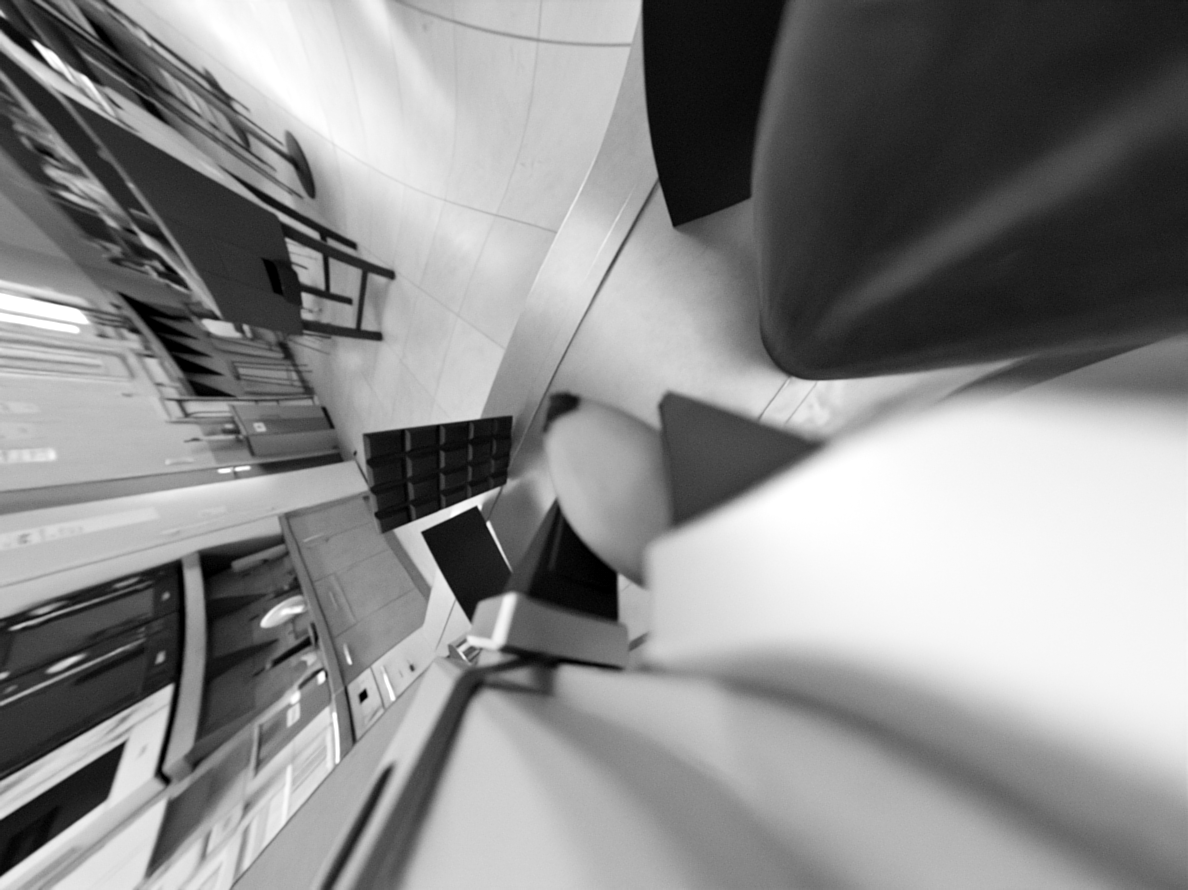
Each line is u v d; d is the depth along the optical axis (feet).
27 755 4.783
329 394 11.509
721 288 0.430
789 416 0.402
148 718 5.006
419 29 4.215
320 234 6.657
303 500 7.497
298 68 6.516
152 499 6.423
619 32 2.693
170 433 9.320
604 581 0.193
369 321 7.393
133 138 3.717
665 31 0.213
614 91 2.773
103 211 9.596
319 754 5.188
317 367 12.256
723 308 0.435
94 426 8.968
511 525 0.818
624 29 2.668
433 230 4.999
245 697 5.776
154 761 4.817
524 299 3.986
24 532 5.789
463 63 3.863
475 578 0.744
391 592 7.031
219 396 11.079
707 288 0.442
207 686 5.767
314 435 10.822
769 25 0.228
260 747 4.838
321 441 11.255
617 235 0.495
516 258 3.943
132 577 5.984
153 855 4.899
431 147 4.629
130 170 3.770
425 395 5.905
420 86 4.466
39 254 14.572
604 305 0.549
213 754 5.419
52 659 5.301
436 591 1.293
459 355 5.004
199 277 4.246
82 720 4.936
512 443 0.738
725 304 0.432
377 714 5.089
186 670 5.242
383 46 4.758
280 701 5.813
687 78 0.235
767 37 0.232
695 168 0.315
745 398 0.444
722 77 0.241
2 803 4.654
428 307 5.400
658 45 0.217
